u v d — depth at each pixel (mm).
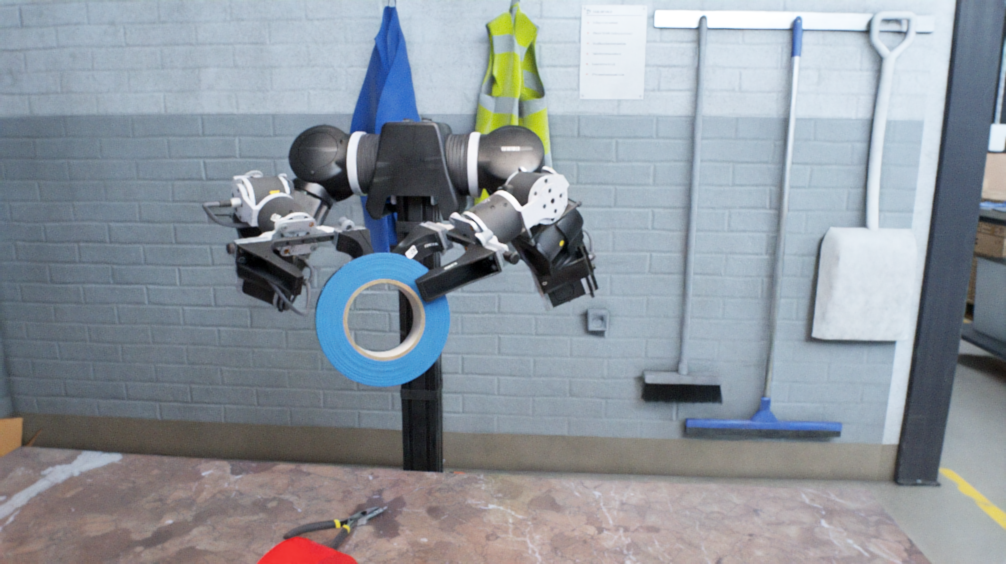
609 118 2224
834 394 2367
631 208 2280
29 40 2290
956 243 2214
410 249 761
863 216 2235
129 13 2250
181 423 2554
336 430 2517
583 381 2416
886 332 2225
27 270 2467
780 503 886
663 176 2251
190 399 2530
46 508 849
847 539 802
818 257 2273
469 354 2422
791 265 2284
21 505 854
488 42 2198
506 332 2397
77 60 2294
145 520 829
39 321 2506
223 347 2478
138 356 2508
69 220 2416
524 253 874
